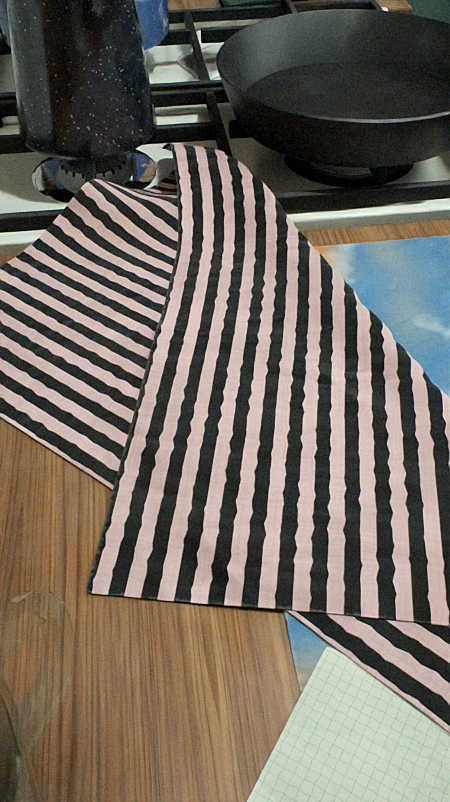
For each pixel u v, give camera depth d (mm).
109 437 489
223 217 649
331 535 431
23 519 446
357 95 756
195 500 451
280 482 459
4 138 713
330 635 389
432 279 607
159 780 343
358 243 644
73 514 448
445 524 436
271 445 480
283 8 987
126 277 612
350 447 478
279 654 385
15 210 702
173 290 598
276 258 615
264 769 345
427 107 735
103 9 589
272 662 382
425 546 426
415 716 361
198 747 353
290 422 494
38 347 552
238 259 624
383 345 533
